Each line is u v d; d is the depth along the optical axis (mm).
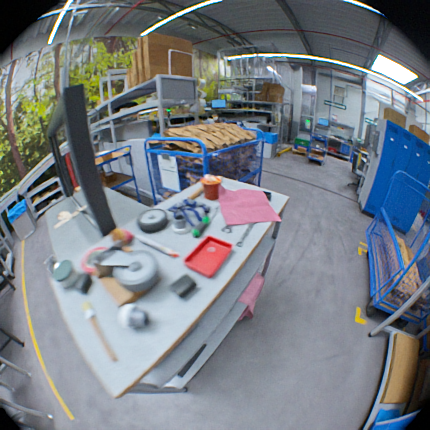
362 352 771
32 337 775
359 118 4592
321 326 1061
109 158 1746
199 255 511
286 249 1776
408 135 1065
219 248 533
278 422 533
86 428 329
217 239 537
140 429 482
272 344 1016
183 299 399
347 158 5694
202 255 511
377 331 783
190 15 2067
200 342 530
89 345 275
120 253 411
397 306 751
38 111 1759
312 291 1336
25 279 1296
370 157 2352
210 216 655
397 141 1288
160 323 346
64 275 376
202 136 1217
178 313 369
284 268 1573
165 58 1227
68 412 376
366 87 3387
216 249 530
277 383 776
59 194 3039
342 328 999
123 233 520
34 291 1200
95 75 2442
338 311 1131
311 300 1266
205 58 4772
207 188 745
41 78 1253
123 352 280
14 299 1010
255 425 544
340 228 2042
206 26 2452
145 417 571
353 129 5088
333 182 3468
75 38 1117
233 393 754
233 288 714
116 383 218
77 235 761
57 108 360
